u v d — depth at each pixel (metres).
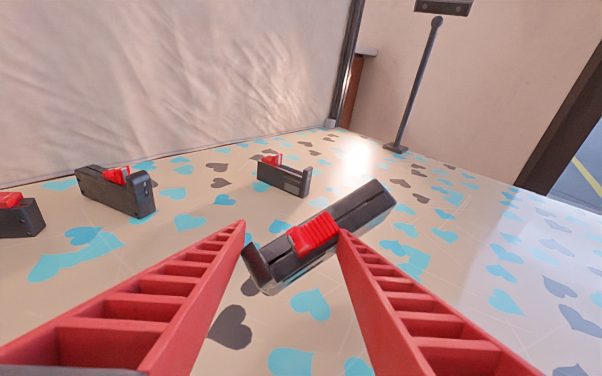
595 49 0.750
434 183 0.581
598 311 0.306
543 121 0.868
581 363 0.243
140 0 0.372
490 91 0.937
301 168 0.542
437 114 1.071
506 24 0.860
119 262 0.264
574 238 0.454
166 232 0.313
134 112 0.420
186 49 0.447
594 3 0.730
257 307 0.243
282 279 0.154
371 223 0.182
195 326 0.078
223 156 0.536
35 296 0.221
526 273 0.348
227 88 0.542
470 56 0.946
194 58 0.463
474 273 0.332
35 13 0.304
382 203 0.176
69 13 0.324
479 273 0.334
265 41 0.562
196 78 0.480
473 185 0.606
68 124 0.368
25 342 0.055
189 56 0.455
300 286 0.272
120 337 0.062
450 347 0.069
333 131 0.843
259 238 0.329
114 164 0.430
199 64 0.474
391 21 1.084
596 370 0.239
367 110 1.267
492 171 1.003
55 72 0.337
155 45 0.410
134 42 0.384
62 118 0.361
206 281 0.086
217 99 0.533
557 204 0.582
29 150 0.346
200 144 0.543
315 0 0.630
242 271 0.278
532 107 0.876
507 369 0.069
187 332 0.072
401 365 0.069
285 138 0.703
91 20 0.339
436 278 0.314
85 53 0.349
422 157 0.740
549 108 0.850
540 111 0.866
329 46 0.739
